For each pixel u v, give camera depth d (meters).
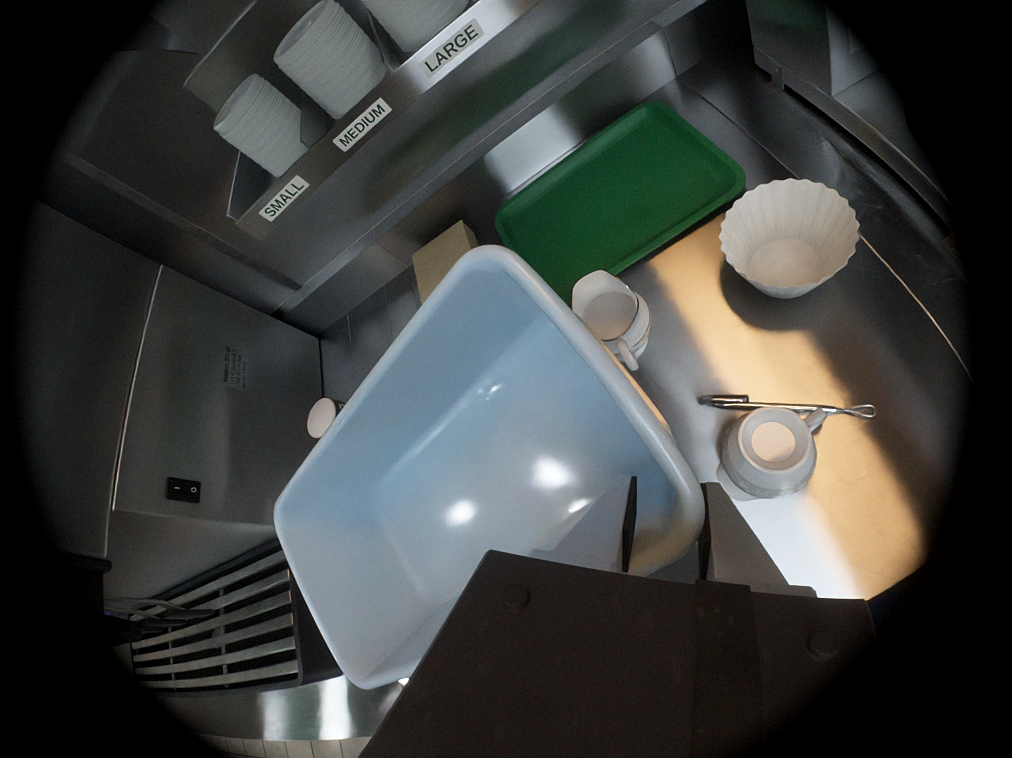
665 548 0.127
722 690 0.060
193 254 0.752
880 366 0.403
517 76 0.664
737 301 0.511
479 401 0.260
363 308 0.919
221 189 0.672
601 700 0.063
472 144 0.743
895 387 0.388
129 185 0.610
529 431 0.239
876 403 0.394
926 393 0.368
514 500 0.248
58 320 0.488
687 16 0.602
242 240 0.763
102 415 0.492
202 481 0.572
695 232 0.573
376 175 0.740
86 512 0.420
